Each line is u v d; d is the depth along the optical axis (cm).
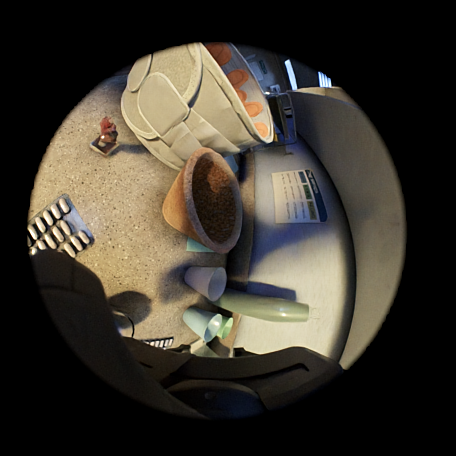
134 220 13.4
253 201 43.6
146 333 11.9
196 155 9.1
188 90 5.0
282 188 40.2
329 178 28.5
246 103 13.4
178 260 20.8
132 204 13.0
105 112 5.1
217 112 7.7
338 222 23.2
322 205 28.2
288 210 35.6
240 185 51.4
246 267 34.8
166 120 8.2
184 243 22.4
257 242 38.3
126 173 11.5
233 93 5.2
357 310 9.3
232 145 12.9
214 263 32.2
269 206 40.9
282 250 32.2
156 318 14.5
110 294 9.1
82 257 6.7
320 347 11.8
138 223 14.0
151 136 10.8
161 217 17.7
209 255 30.1
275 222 37.1
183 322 19.8
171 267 19.2
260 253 36.1
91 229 8.0
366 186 9.9
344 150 13.7
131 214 13.0
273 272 31.2
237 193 19.9
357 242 15.6
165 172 17.8
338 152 16.9
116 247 10.9
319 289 20.8
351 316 10.7
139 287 13.2
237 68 6.6
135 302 12.1
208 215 21.5
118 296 10.0
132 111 7.0
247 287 33.6
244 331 26.9
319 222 27.5
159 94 5.0
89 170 6.7
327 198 27.6
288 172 41.0
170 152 14.5
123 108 6.6
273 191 42.3
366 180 9.4
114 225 10.8
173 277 19.3
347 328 9.7
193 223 9.0
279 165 45.5
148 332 12.3
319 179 31.3
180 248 21.4
